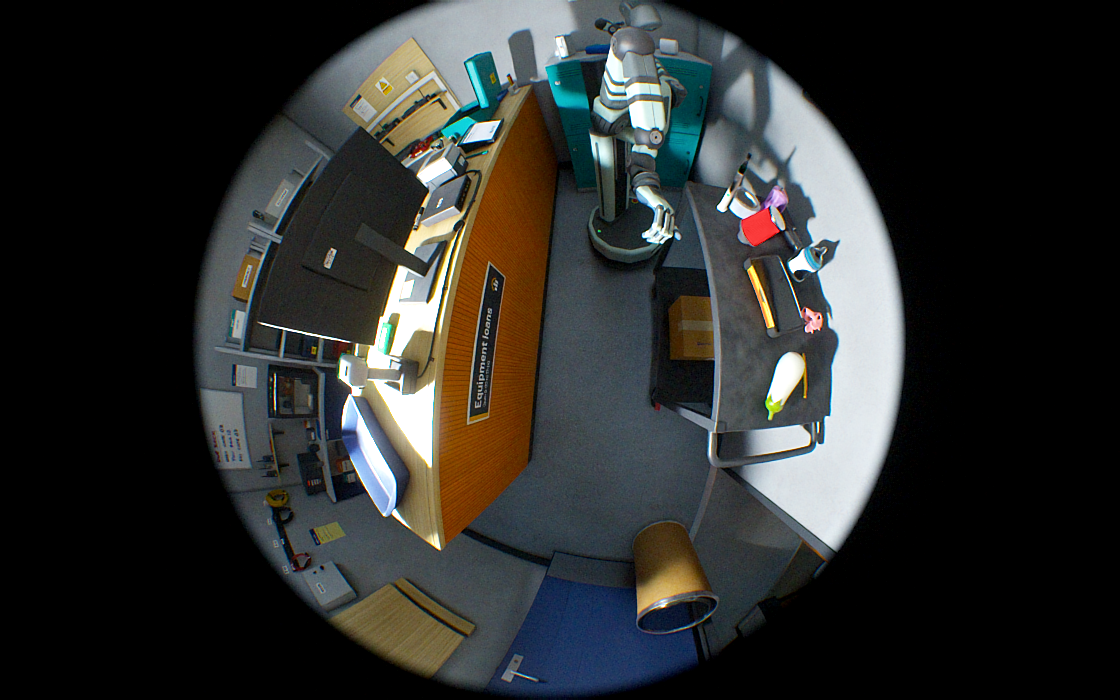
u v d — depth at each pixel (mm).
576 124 863
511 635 369
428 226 604
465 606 523
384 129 843
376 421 523
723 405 356
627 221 1089
